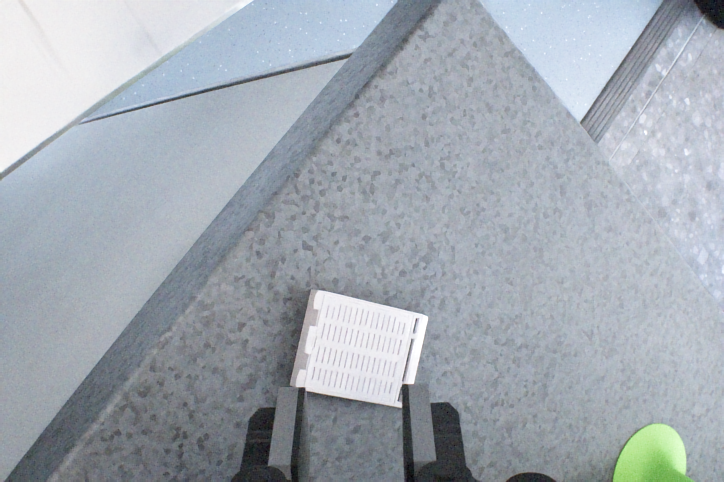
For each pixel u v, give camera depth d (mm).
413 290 313
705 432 384
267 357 290
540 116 336
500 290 330
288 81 443
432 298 317
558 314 343
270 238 289
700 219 1695
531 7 1496
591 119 1558
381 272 307
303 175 293
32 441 351
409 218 312
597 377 353
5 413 396
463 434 325
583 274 348
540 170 337
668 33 1640
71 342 398
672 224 1660
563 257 343
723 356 387
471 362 325
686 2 1663
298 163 295
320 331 291
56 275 490
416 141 312
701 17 1685
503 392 332
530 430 339
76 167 652
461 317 323
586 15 1551
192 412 279
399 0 341
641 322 363
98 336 379
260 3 1279
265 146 399
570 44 1536
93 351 371
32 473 270
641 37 1609
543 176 337
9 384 419
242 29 1268
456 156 320
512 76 330
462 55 319
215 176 418
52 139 229
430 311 317
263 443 242
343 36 1340
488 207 326
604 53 1572
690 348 377
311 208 295
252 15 1274
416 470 228
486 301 327
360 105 302
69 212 570
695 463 382
